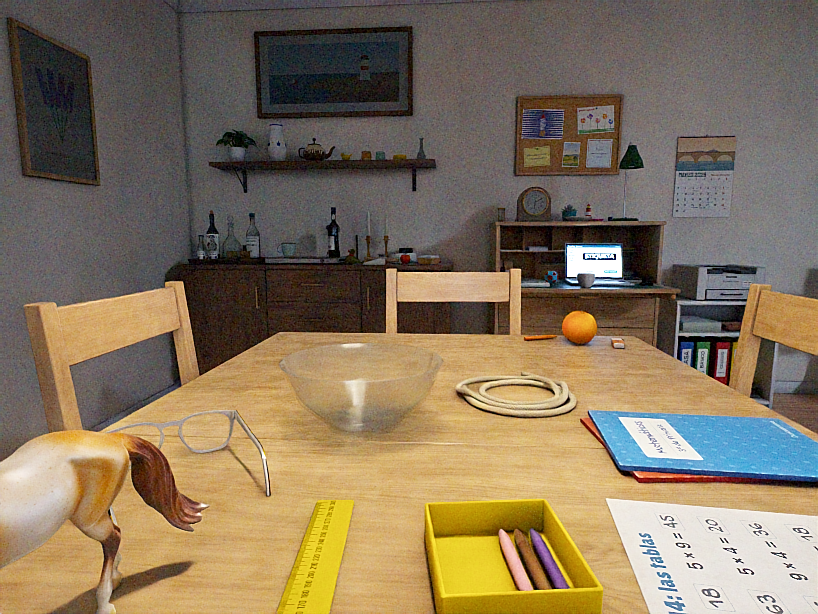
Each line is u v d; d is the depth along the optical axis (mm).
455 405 741
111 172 2625
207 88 3300
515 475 522
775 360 2863
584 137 3154
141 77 2872
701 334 2878
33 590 353
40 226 2173
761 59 3028
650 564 378
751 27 3008
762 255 3182
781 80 3035
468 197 3270
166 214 3137
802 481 508
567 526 430
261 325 3024
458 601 304
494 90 3167
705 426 624
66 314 766
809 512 451
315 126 3281
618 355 1054
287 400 765
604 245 2905
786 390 3275
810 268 3171
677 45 3052
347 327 2985
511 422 673
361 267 2916
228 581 362
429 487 498
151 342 2991
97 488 298
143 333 953
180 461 557
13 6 2029
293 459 561
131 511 455
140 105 2865
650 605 336
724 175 3128
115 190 2657
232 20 3228
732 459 531
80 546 403
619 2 3043
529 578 360
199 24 3247
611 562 382
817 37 2989
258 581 362
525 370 936
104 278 2579
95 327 826
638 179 3175
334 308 2975
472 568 371
